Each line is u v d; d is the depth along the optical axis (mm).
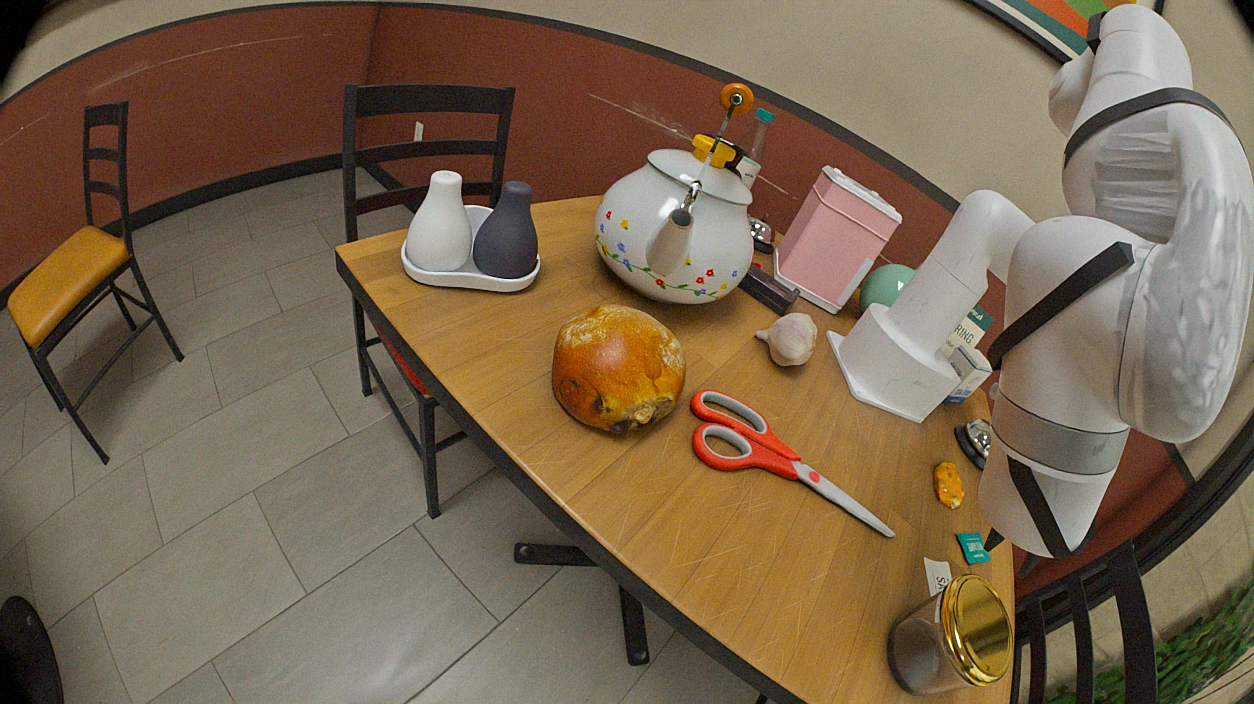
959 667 156
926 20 496
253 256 1185
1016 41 403
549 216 495
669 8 772
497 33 1070
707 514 262
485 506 944
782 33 675
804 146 772
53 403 376
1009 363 142
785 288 526
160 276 900
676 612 211
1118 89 76
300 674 494
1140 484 492
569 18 919
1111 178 94
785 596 233
